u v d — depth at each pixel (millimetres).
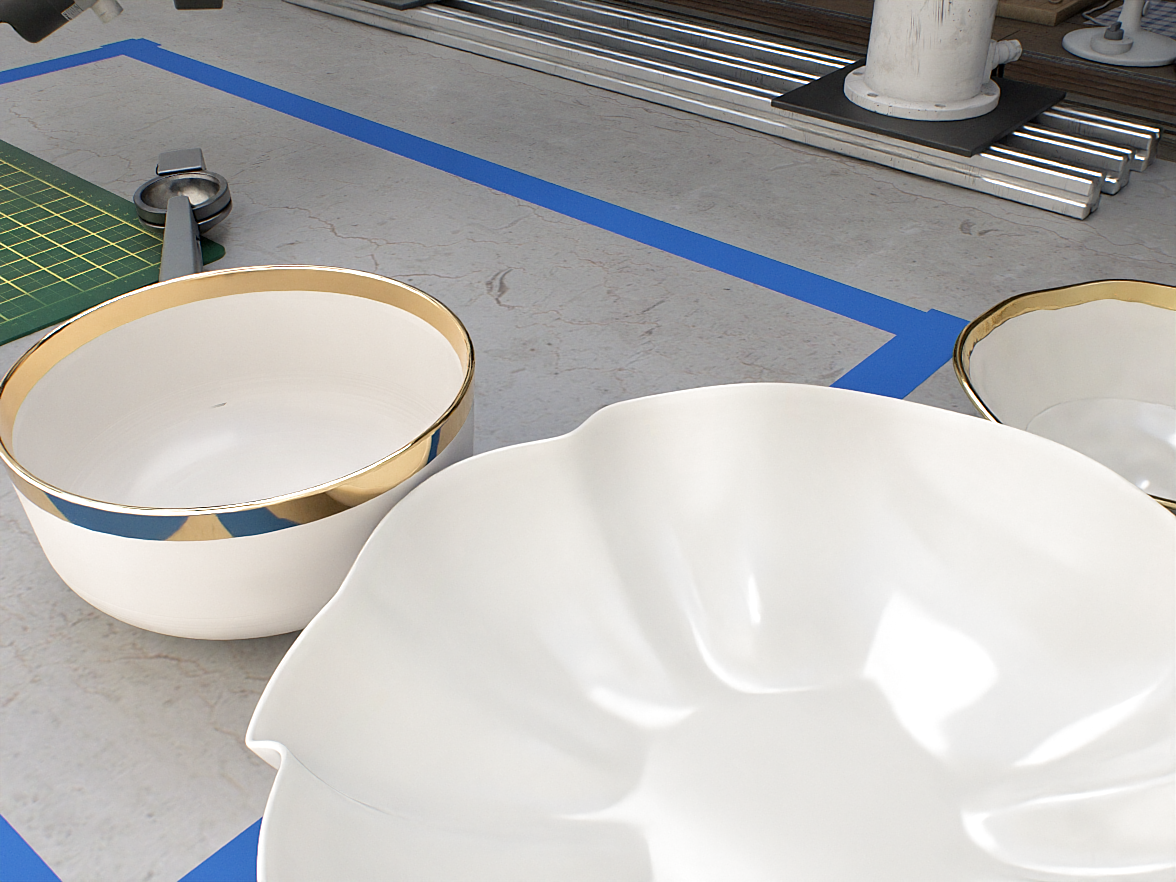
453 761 409
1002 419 578
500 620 460
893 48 919
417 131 1005
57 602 517
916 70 916
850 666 467
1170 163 944
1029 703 440
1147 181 913
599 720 443
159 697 470
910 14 897
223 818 422
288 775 346
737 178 918
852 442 515
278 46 1212
